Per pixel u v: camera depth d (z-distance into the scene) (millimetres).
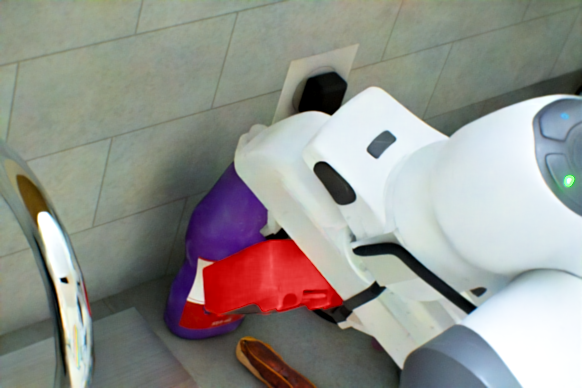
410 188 767
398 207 771
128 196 1158
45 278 780
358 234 804
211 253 1151
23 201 783
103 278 1215
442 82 1370
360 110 808
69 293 778
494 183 693
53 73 999
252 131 1102
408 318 877
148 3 1015
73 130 1056
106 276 1216
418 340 887
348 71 1246
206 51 1096
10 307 1155
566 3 1426
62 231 783
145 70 1063
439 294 802
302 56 1186
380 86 1300
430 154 772
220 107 1158
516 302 710
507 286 738
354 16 1196
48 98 1013
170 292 1208
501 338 688
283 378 1186
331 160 790
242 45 1121
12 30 944
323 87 1200
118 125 1087
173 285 1202
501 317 702
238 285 961
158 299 1252
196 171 1198
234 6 1081
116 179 1131
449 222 729
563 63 1513
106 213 1154
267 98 1194
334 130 799
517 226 692
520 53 1434
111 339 1199
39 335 1183
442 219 733
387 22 1235
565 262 713
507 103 1490
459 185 716
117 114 1077
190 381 1186
